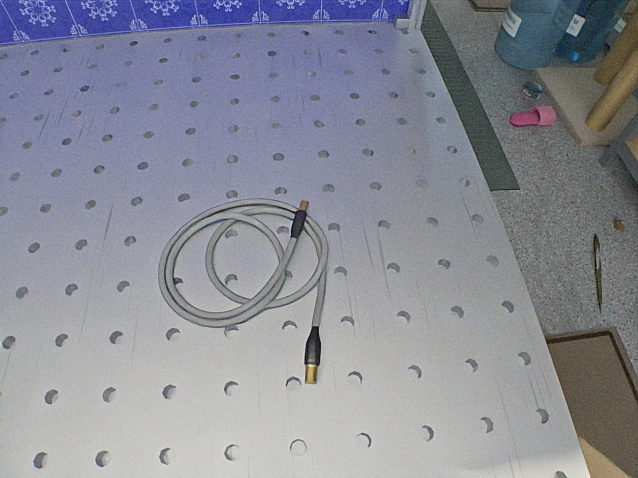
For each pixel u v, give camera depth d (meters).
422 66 0.566
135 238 0.411
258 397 0.332
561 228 1.311
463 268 0.399
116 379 0.335
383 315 0.372
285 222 0.422
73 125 0.492
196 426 0.318
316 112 0.508
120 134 0.484
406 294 0.383
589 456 0.944
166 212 0.425
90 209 0.425
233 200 0.435
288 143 0.479
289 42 0.587
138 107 0.509
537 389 0.338
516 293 0.385
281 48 0.579
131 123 0.494
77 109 0.507
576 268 1.233
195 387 0.334
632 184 1.425
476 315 0.373
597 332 1.117
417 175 0.459
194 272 0.390
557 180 1.421
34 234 0.407
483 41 1.867
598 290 1.177
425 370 0.346
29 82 0.537
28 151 0.468
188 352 0.350
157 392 0.331
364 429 0.320
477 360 0.351
